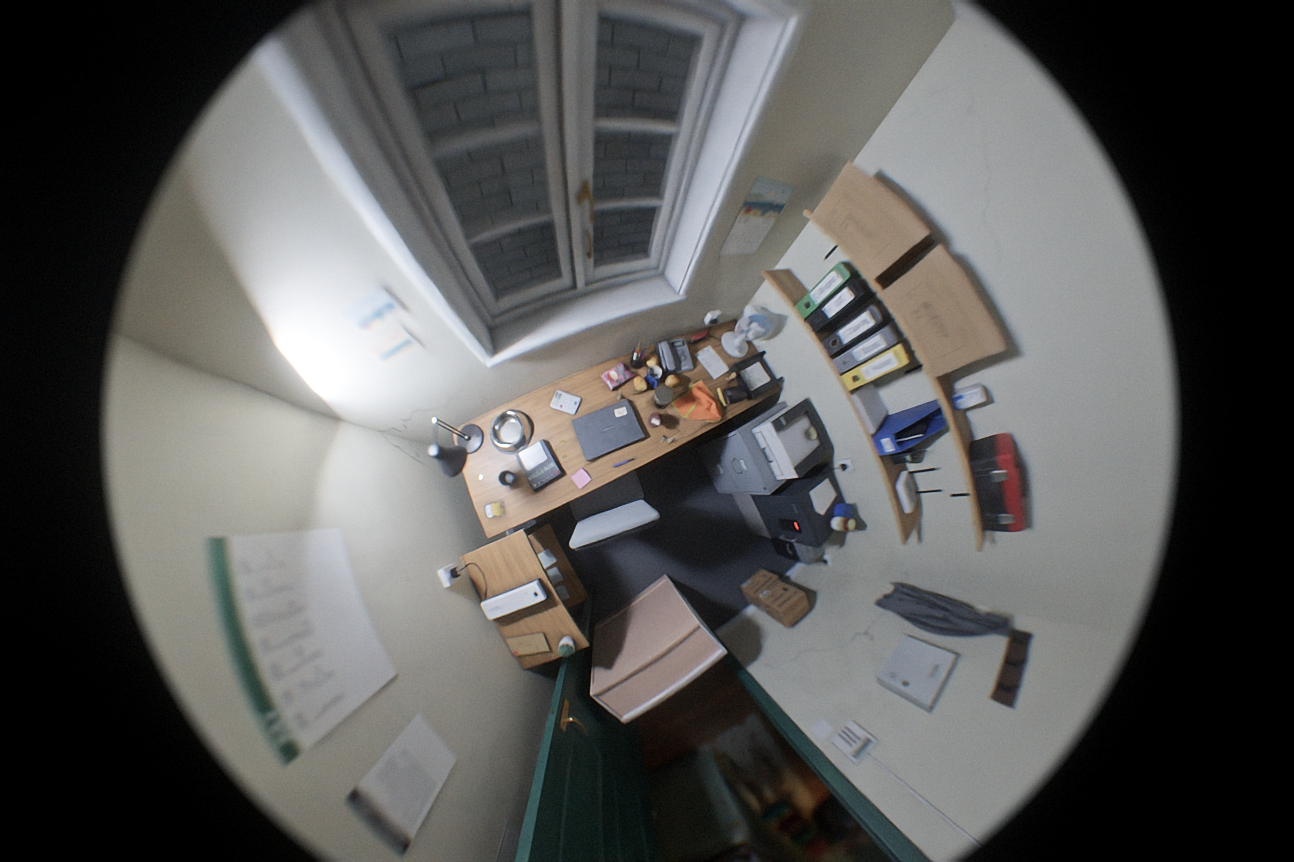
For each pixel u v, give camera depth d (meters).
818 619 1.129
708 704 1.348
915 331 0.458
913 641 0.496
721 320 1.485
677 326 1.303
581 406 1.204
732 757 1.108
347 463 0.477
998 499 0.285
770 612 1.331
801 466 1.107
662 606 1.302
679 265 0.873
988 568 0.351
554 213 0.528
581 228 0.623
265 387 0.200
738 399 1.341
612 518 1.097
